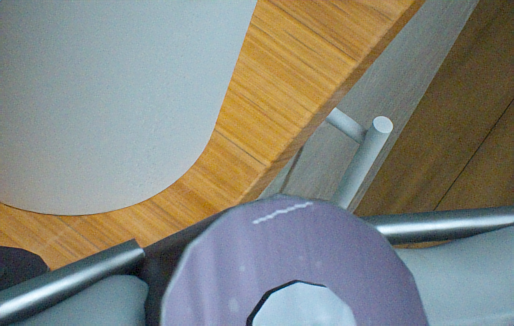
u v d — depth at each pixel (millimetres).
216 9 372
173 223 464
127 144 418
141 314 59
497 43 1817
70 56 365
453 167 1662
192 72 398
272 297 59
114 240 454
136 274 65
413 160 1652
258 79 514
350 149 965
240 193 480
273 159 494
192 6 361
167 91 398
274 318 59
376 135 632
